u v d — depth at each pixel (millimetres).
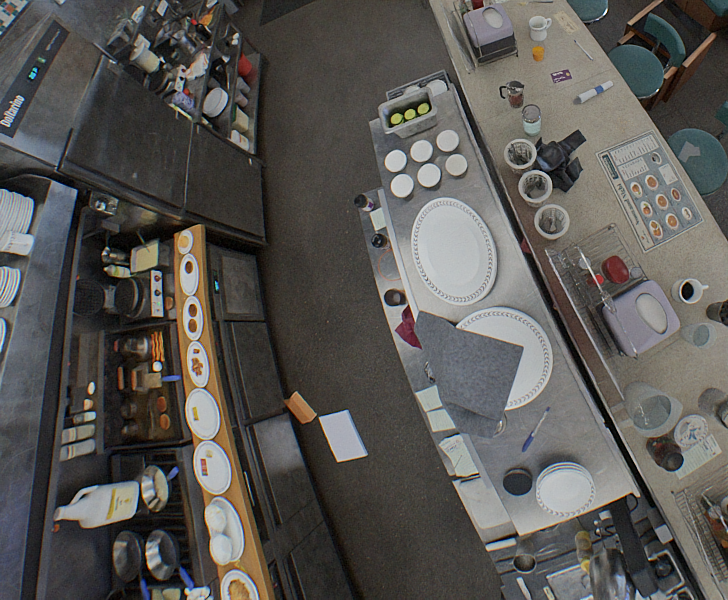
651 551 489
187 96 1794
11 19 781
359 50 3124
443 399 619
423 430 1456
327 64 3063
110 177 928
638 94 1787
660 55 2314
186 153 1530
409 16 3319
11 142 500
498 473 518
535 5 1746
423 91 1009
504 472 520
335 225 2222
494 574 881
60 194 678
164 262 1189
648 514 618
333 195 2350
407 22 3274
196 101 1840
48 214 601
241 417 1027
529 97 1450
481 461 538
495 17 1463
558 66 1528
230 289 1535
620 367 873
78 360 662
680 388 805
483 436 528
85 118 859
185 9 2544
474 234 826
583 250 1102
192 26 2327
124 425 658
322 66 3054
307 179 2426
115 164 975
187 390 867
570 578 527
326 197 2342
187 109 1783
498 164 1298
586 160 1283
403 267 827
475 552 970
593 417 591
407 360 1070
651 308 828
